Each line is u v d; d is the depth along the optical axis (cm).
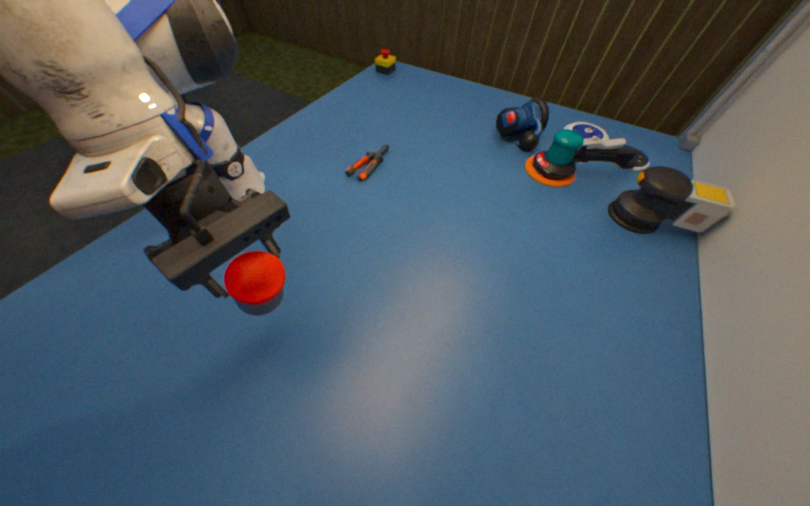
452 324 58.0
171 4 26.3
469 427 47.4
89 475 42.8
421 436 46.5
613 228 74.5
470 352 54.8
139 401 48.8
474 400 49.8
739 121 78.6
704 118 91.2
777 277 48.7
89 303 59.3
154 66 26.7
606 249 70.3
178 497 41.5
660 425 48.1
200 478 42.9
